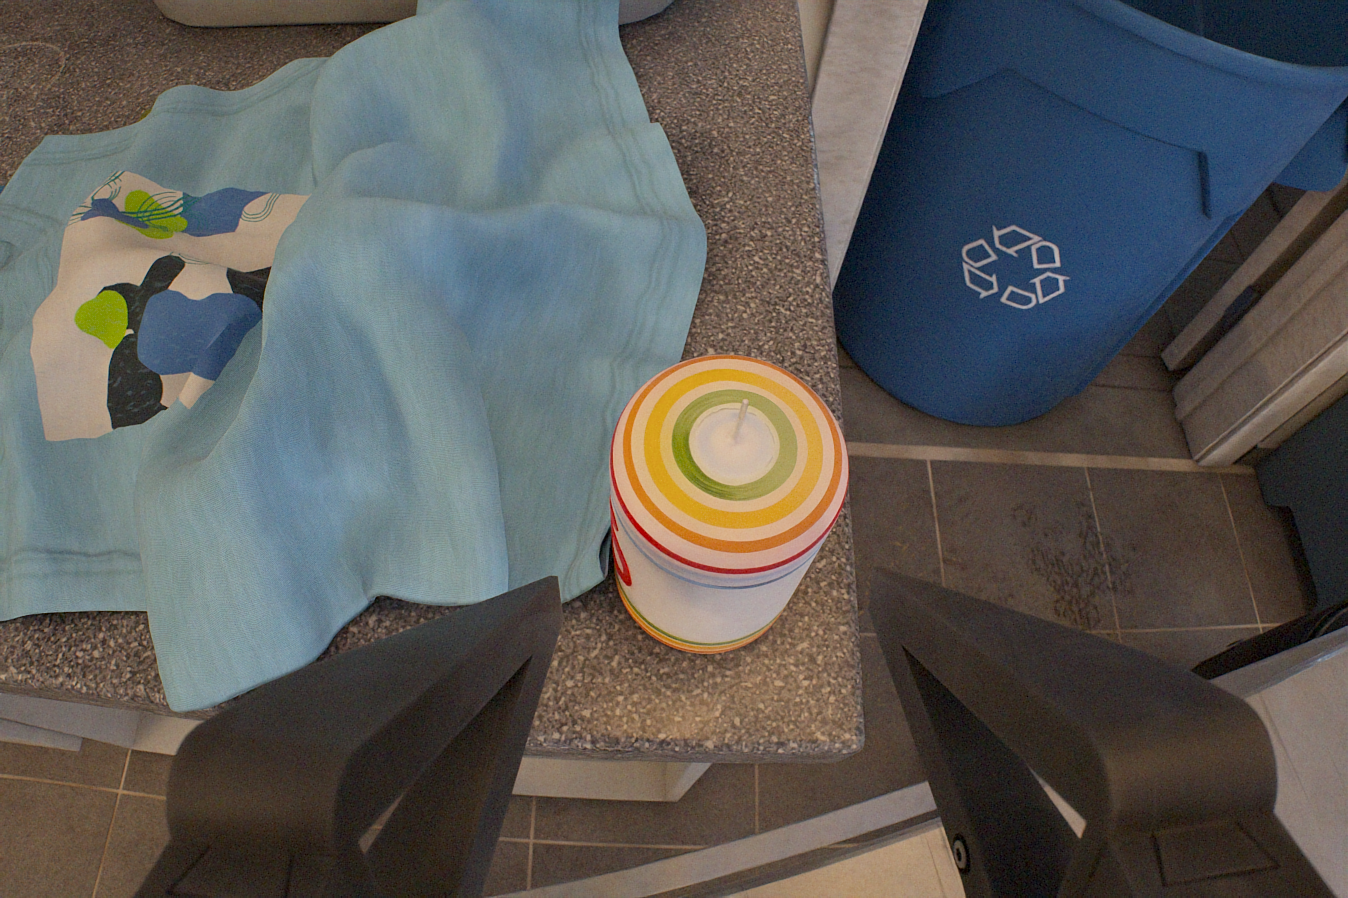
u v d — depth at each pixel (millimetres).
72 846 868
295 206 263
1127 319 1081
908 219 1051
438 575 199
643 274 256
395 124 276
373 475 206
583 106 305
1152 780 65
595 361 237
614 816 981
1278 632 856
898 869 219
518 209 232
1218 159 746
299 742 70
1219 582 1223
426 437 197
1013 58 755
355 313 195
